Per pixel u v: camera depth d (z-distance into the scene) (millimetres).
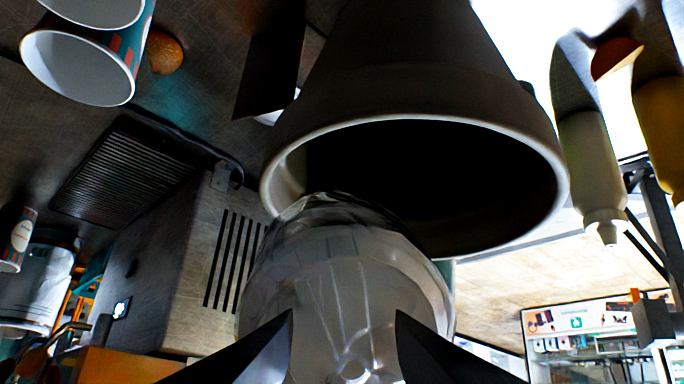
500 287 3930
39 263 980
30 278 961
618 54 453
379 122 515
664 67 492
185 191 744
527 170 391
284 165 401
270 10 463
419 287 184
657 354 3480
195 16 477
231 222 719
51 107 633
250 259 721
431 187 487
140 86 581
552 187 346
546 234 2946
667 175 460
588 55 485
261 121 608
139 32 407
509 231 415
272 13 466
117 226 955
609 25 450
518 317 4722
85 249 1140
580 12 440
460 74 283
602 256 3191
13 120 667
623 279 3552
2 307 929
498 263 3447
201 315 634
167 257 682
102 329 623
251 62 470
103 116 643
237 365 119
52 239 1011
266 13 467
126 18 339
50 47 404
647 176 2023
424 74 281
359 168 493
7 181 841
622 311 3784
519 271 3562
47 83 402
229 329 656
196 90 580
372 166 499
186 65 541
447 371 117
